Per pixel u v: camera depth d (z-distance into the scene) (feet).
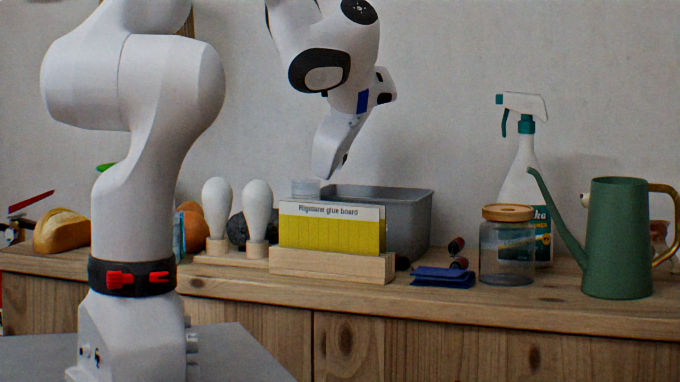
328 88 7.414
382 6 8.407
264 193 7.540
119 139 9.002
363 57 7.444
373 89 7.677
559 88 8.066
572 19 8.037
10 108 9.279
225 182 7.641
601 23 7.983
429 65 8.316
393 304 6.906
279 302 7.105
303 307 7.068
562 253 8.068
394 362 6.942
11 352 5.759
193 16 8.816
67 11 9.121
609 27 7.969
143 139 5.338
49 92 5.411
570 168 8.049
